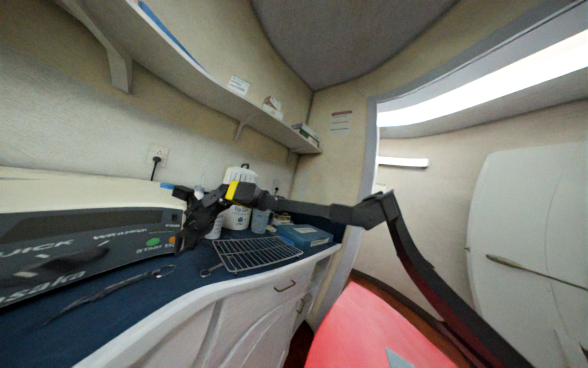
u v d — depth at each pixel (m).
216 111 0.688
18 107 0.392
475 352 0.171
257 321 0.385
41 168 0.404
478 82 0.881
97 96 0.428
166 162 0.539
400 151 1.590
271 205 0.236
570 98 1.069
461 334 0.172
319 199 1.047
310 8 0.682
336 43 0.764
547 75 0.880
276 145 1.091
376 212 0.171
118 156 0.448
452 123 1.190
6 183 0.262
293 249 0.612
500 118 1.160
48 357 0.172
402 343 0.273
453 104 0.968
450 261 1.124
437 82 0.608
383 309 0.326
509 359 0.149
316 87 1.252
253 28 0.743
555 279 0.893
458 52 0.601
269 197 0.238
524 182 0.990
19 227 0.192
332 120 1.094
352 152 0.915
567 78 0.962
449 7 0.674
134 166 0.469
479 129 1.198
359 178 0.847
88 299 0.201
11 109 0.390
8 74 0.390
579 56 0.832
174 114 0.530
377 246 1.599
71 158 0.416
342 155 0.972
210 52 0.596
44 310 0.206
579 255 0.910
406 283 1.261
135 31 0.370
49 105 0.403
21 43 0.397
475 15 0.616
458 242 1.114
